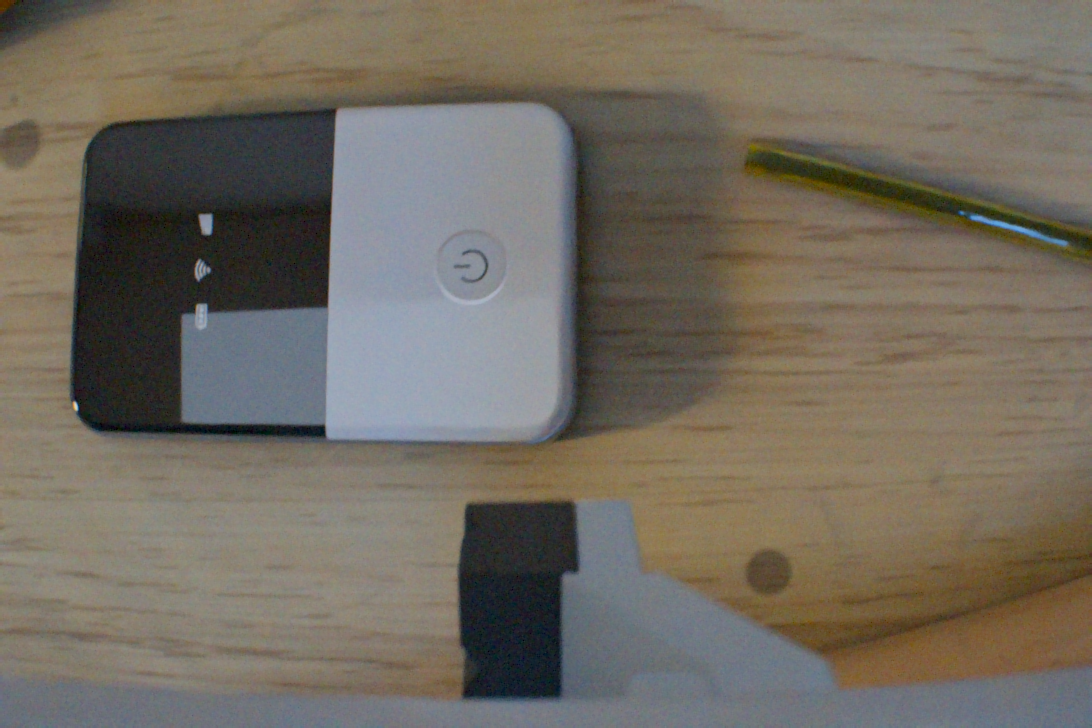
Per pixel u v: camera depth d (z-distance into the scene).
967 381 0.228
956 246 0.231
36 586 0.240
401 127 0.227
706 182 0.236
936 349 0.229
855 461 0.229
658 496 0.231
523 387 0.221
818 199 0.234
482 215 0.224
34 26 0.253
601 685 0.091
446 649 0.232
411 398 0.222
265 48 0.247
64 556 0.240
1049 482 0.225
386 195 0.226
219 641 0.236
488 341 0.222
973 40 0.235
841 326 0.231
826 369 0.231
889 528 0.227
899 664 0.198
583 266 0.237
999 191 0.231
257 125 0.230
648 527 0.231
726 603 0.228
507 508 0.107
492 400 0.221
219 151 0.230
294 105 0.245
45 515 0.241
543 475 0.234
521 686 0.098
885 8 0.237
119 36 0.250
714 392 0.232
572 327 0.223
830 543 0.228
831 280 0.232
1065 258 0.229
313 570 0.235
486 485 0.234
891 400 0.229
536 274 0.223
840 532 0.228
